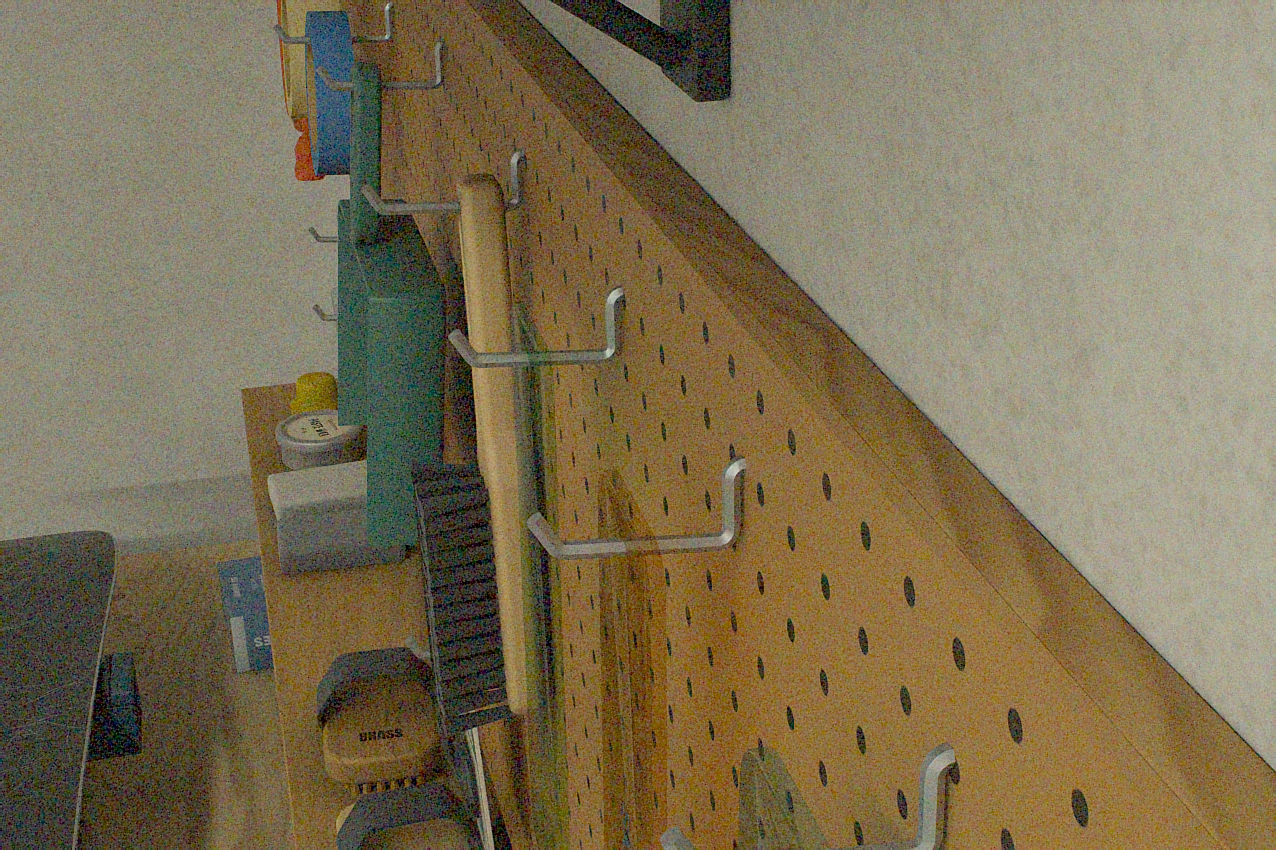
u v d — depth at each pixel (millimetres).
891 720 392
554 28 800
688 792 602
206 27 1897
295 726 1283
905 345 426
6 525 2050
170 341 2014
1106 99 317
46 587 1606
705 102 572
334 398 1766
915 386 423
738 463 483
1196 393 299
